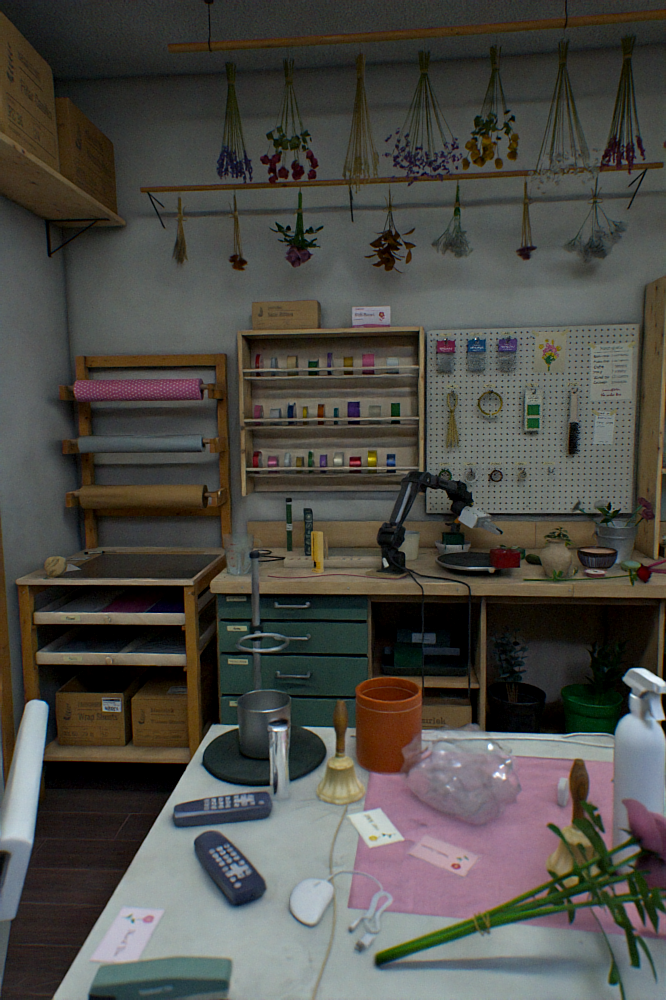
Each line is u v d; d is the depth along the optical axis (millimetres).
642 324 3059
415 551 2972
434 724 2771
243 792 1210
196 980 749
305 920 901
